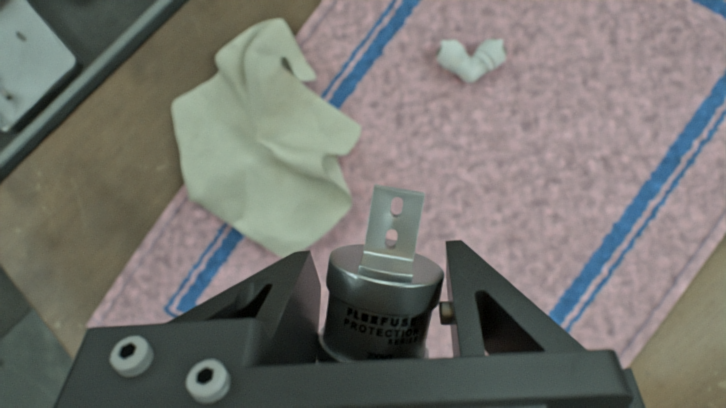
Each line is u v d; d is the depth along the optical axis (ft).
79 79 1.781
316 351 0.427
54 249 1.638
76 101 1.809
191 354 0.275
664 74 1.462
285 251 1.476
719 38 1.454
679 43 1.465
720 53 1.450
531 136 1.488
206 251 1.565
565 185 1.463
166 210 1.593
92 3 1.855
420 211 0.406
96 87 1.834
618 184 1.447
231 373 0.265
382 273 0.379
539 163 1.478
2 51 1.868
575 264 1.440
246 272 1.545
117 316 1.577
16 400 4.719
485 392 0.242
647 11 1.484
